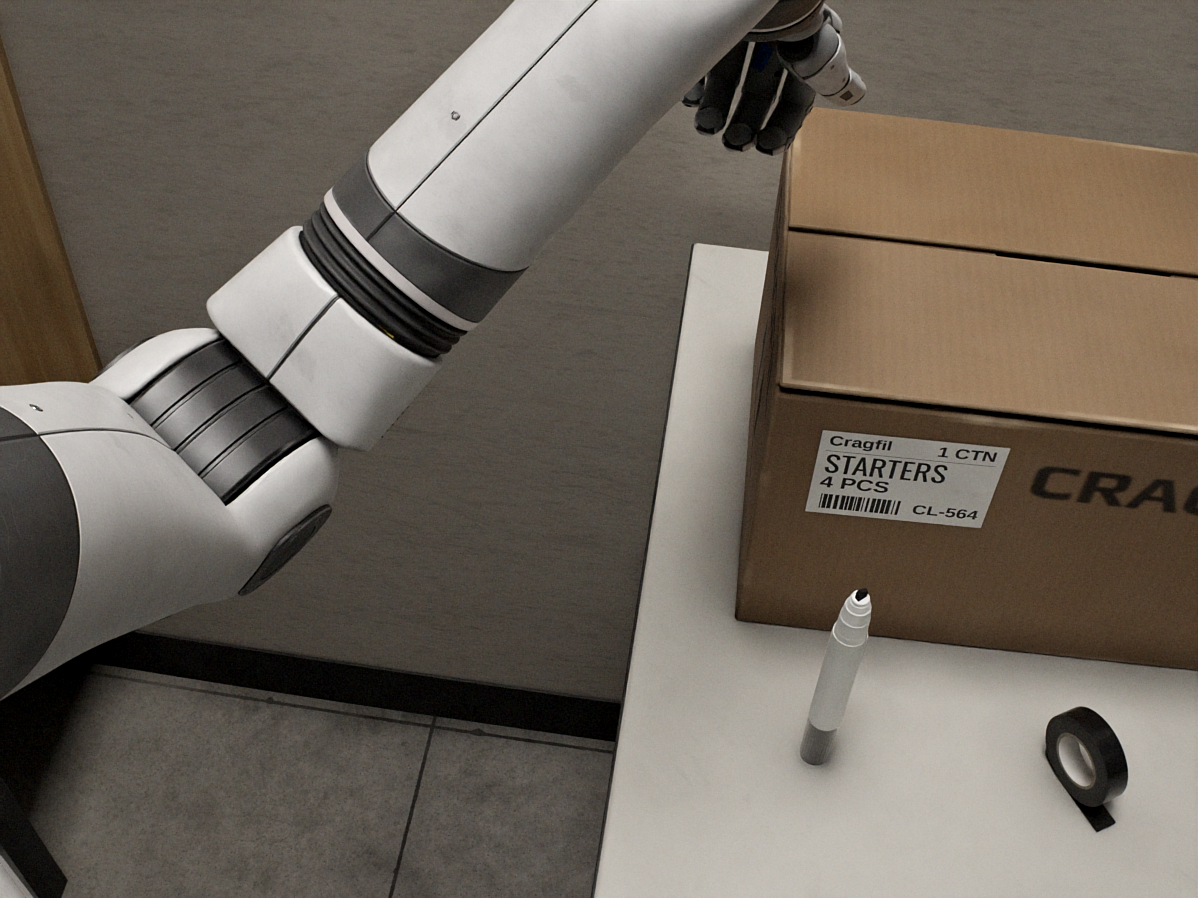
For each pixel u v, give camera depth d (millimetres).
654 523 945
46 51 1136
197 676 1875
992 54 1019
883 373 736
